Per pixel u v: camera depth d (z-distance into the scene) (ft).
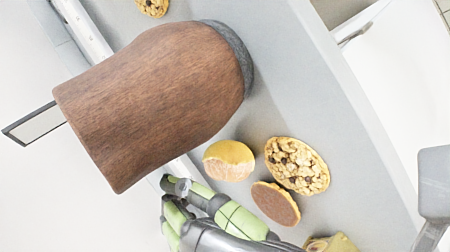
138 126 0.577
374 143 0.684
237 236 0.516
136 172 0.588
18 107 1.930
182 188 0.647
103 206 2.111
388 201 0.752
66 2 1.467
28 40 2.074
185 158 1.626
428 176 0.245
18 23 2.049
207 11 0.850
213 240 0.519
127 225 2.173
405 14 1.366
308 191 0.963
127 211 2.203
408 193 0.726
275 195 1.129
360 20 1.528
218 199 0.593
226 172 1.022
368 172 0.751
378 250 0.908
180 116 0.634
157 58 0.626
